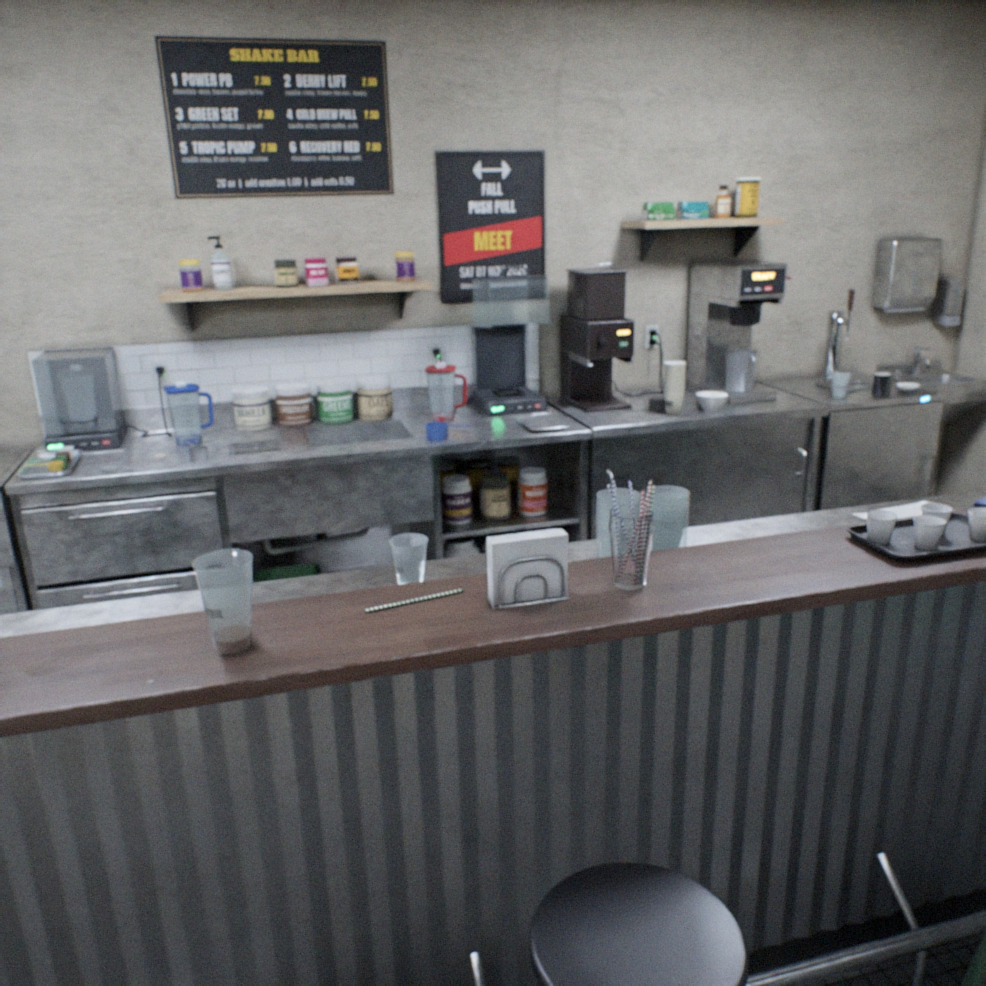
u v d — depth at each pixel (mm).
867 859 2102
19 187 3442
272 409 3938
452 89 3768
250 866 1654
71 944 1605
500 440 3542
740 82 4100
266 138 3625
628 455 3804
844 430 4051
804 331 4577
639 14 3888
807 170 4319
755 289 3890
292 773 1614
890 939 1959
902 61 4288
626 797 1852
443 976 1860
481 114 3830
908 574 1743
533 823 1797
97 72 3401
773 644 1833
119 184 3532
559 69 3863
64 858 1548
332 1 3548
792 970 1887
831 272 4519
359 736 1640
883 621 1909
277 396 3808
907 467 4211
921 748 2054
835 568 1780
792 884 2063
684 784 1891
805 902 2090
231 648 1490
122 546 3268
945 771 2100
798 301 4516
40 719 1337
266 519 3407
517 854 1823
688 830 1928
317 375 3955
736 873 2004
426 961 1828
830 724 1940
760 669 1853
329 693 1587
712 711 1843
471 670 1666
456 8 3680
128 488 3243
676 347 4405
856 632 1895
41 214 3489
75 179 3485
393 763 1676
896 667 1943
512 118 3870
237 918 1678
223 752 1575
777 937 2096
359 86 3663
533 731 1731
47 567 3217
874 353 4732
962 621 1962
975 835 2180
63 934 1591
